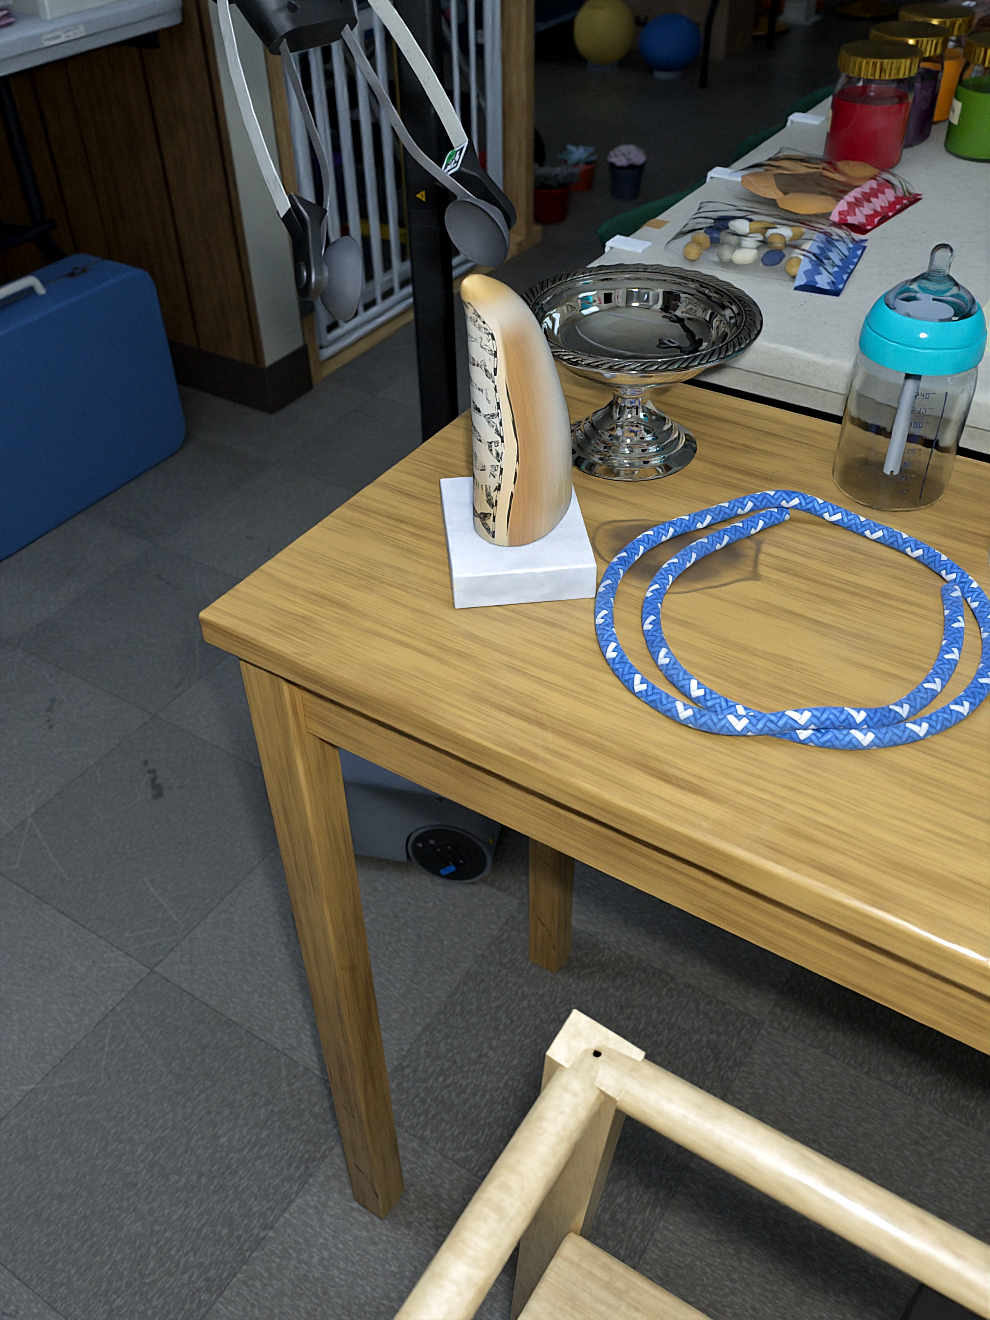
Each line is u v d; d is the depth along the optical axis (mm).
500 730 560
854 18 4626
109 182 2170
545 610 630
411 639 614
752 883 505
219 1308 1039
